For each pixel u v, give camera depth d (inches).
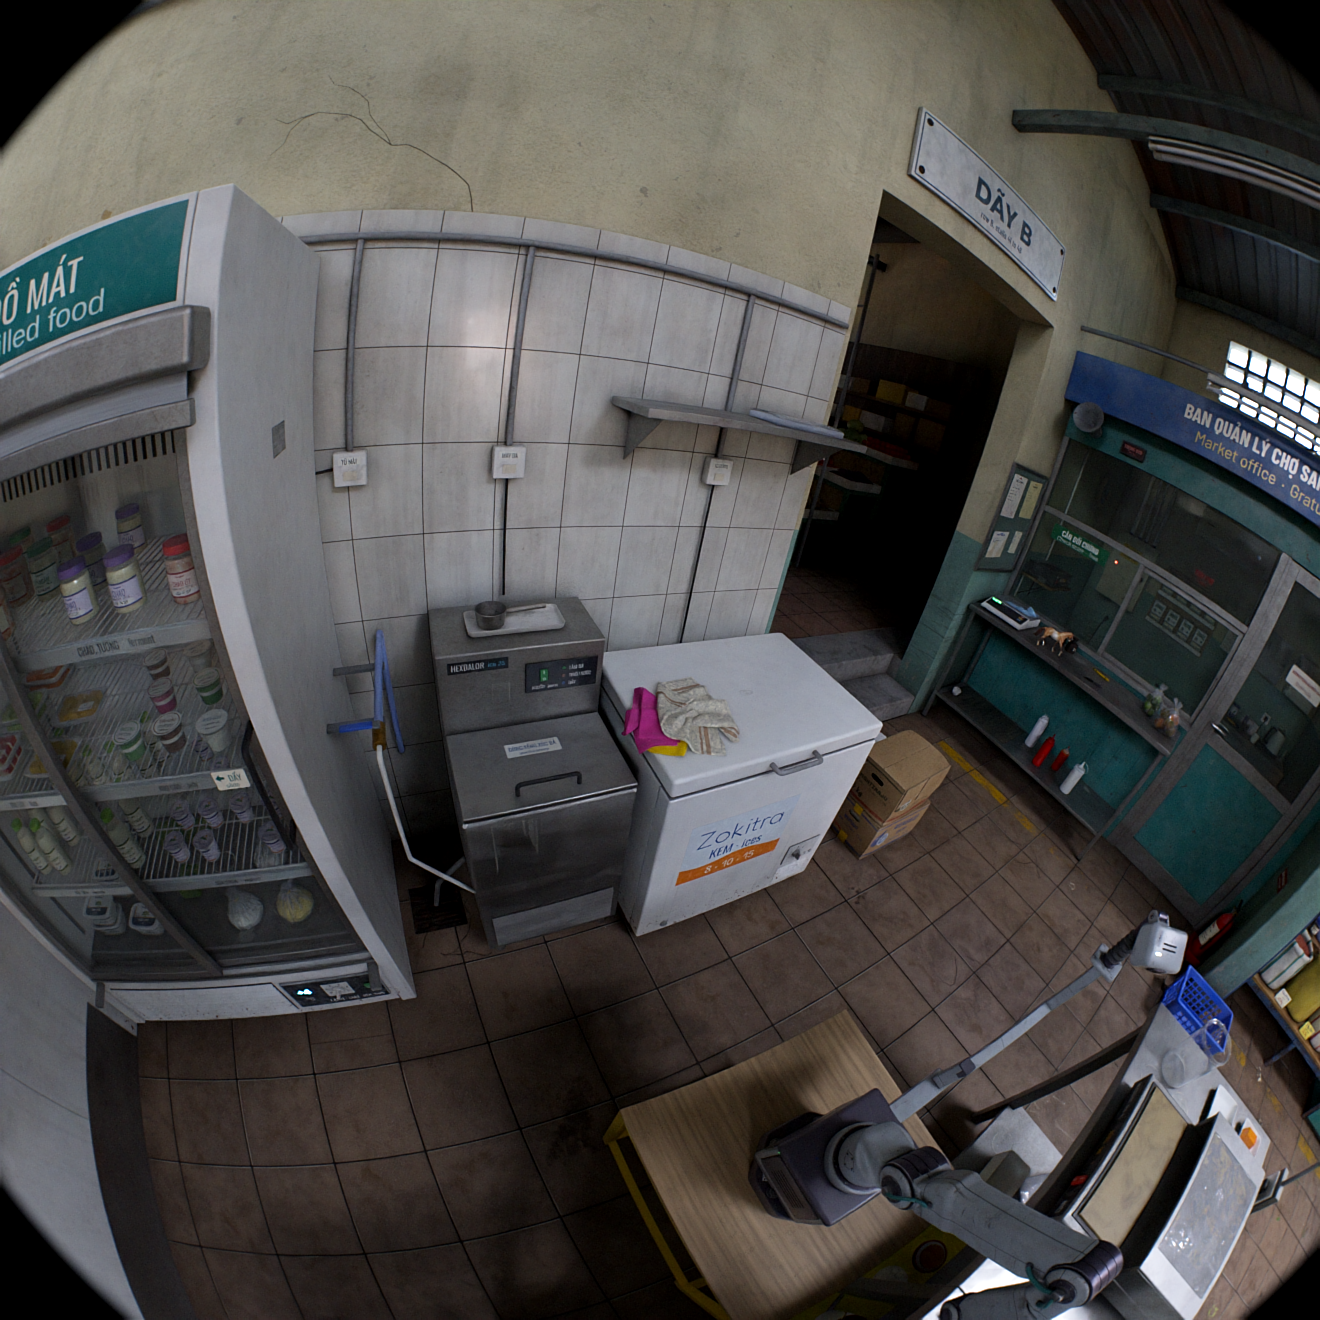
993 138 43.74
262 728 24.71
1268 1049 39.05
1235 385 46.75
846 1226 20.69
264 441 22.94
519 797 46.18
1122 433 82.69
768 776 55.24
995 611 108.25
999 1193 11.47
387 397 39.79
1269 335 65.29
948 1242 26.46
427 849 71.07
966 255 59.25
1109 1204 12.52
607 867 58.01
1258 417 81.54
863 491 168.85
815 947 69.58
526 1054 49.47
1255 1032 44.37
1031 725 116.83
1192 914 73.66
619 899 68.62
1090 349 83.60
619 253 41.34
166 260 9.46
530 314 41.63
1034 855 91.14
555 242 38.07
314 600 38.67
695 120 34.10
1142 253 72.40
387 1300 17.52
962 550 108.18
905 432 189.01
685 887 62.07
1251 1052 40.67
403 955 50.36
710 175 39.08
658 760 50.26
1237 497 61.34
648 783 53.12
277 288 19.65
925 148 42.51
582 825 50.63
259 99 13.92
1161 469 76.39
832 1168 19.29
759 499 67.83
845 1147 19.84
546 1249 29.23
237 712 24.63
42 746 15.12
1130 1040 29.47
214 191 8.87
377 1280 19.38
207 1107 27.27
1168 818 82.90
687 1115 28.09
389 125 23.25
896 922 74.85
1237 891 63.45
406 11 14.13
